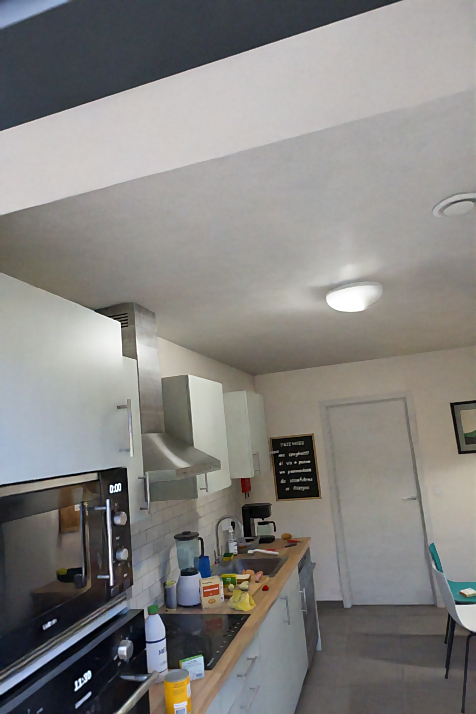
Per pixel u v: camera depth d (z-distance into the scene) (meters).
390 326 3.577
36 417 1.075
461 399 4.871
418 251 2.085
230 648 2.059
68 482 1.166
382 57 0.549
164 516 2.894
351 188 1.488
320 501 5.134
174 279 2.138
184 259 1.922
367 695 3.255
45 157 0.670
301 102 0.610
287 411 5.366
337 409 5.269
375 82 0.587
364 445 5.137
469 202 1.617
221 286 2.295
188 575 2.693
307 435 5.240
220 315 2.812
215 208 1.531
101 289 2.176
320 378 5.309
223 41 0.457
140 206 1.473
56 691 0.983
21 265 1.826
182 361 3.532
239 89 0.577
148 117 0.610
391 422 5.090
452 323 3.687
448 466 4.823
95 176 0.727
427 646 3.887
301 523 5.160
